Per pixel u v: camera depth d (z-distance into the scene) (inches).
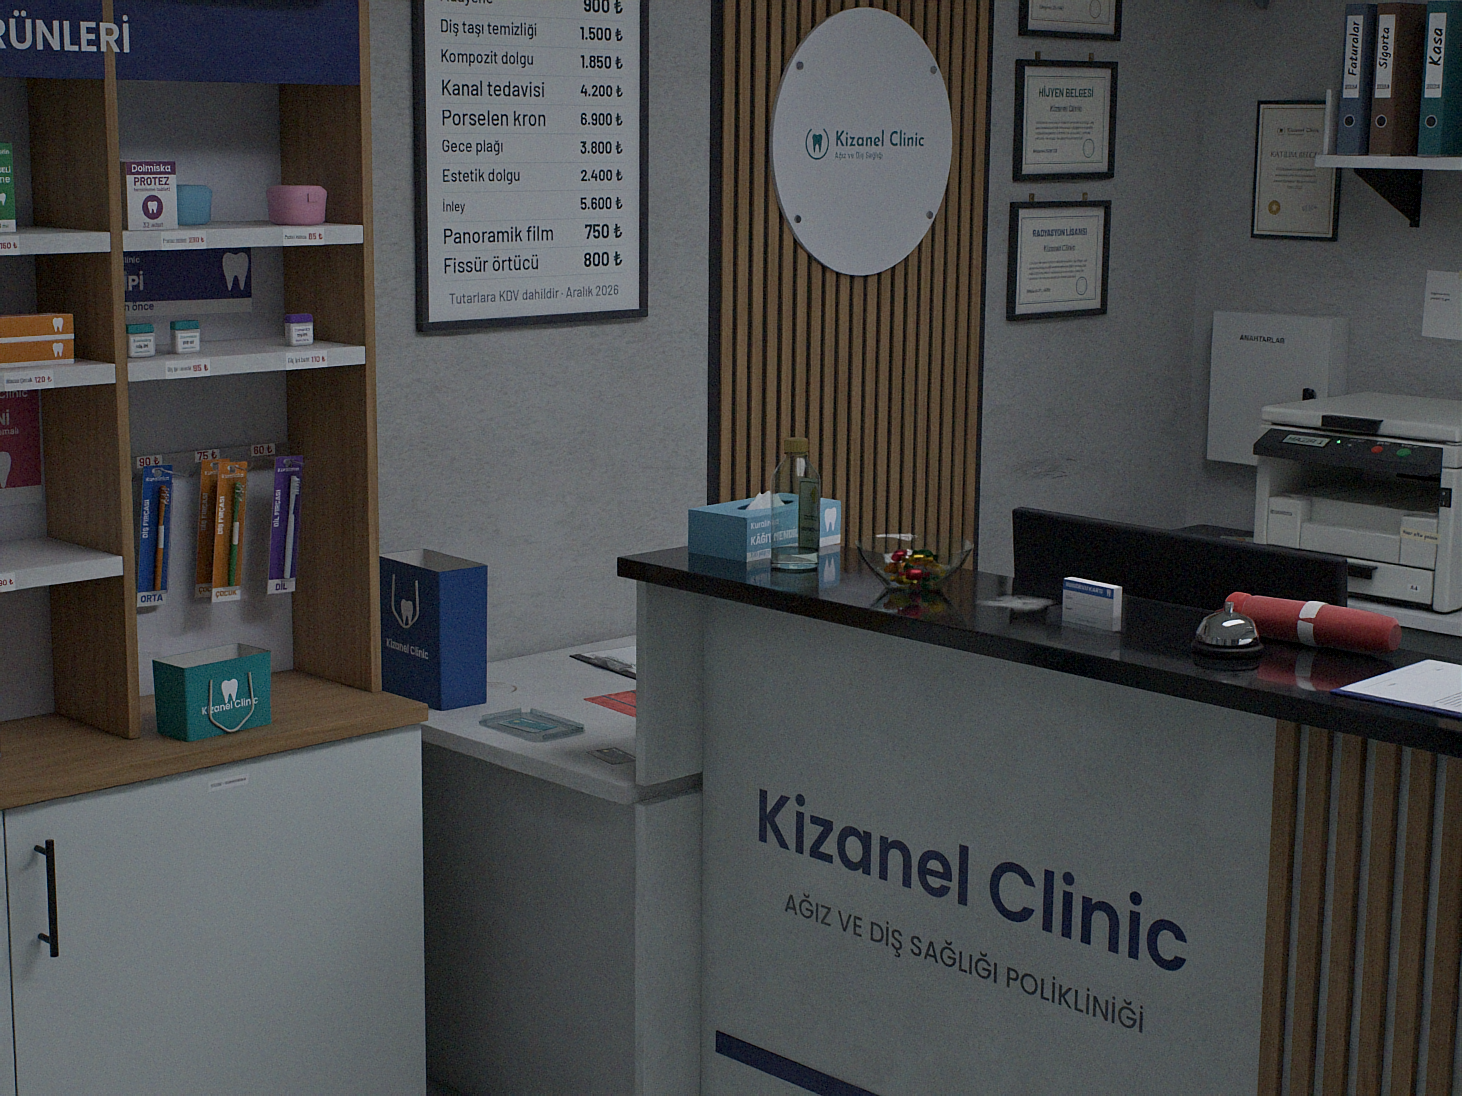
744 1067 142.80
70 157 136.15
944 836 128.79
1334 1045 111.65
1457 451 187.35
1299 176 216.30
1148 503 225.73
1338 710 103.26
